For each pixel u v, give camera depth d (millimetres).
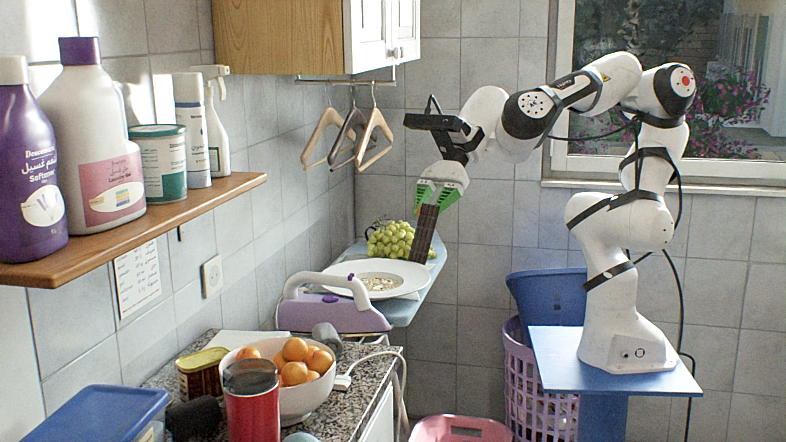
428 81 2599
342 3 1573
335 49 1595
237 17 1630
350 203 2744
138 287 1421
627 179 1648
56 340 1205
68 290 1227
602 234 1616
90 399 1167
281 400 1225
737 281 2522
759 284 2506
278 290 2113
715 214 2480
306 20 1593
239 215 1839
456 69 2563
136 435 1157
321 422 1304
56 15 1163
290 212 2169
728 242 2494
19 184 936
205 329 1700
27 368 1144
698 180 2516
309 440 1148
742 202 2449
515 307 2745
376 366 1513
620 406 1710
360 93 2671
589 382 1604
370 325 1750
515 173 2610
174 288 1557
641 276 2598
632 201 1581
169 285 1537
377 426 1503
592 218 1624
